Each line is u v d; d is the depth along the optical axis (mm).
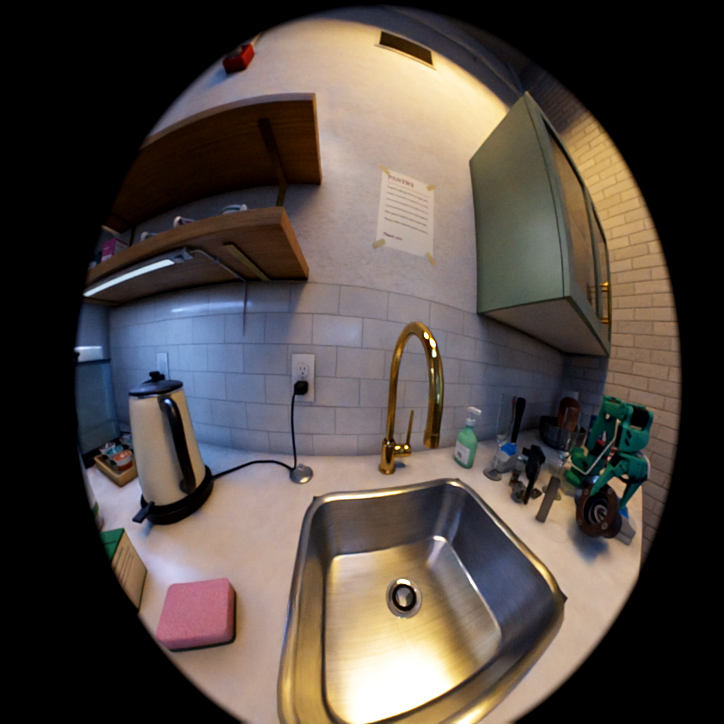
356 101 322
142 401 125
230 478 305
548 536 195
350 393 480
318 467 433
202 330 345
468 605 226
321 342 442
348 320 450
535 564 160
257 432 430
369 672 131
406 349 500
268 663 66
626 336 355
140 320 252
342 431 490
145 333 268
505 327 588
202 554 135
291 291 402
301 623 122
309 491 344
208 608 73
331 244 417
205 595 82
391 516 378
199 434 377
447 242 492
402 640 182
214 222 159
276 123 173
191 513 179
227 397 393
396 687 110
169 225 244
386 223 440
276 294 393
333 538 342
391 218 440
